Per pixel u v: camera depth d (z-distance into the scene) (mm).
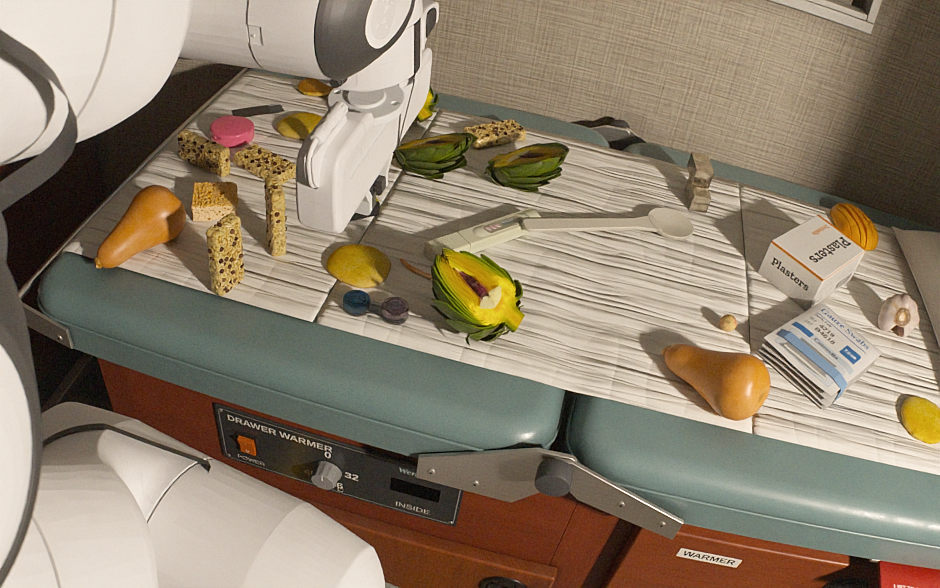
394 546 941
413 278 863
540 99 1255
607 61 1182
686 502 722
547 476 689
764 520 715
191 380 789
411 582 995
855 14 980
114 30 214
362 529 933
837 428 762
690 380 768
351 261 853
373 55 455
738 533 738
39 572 229
